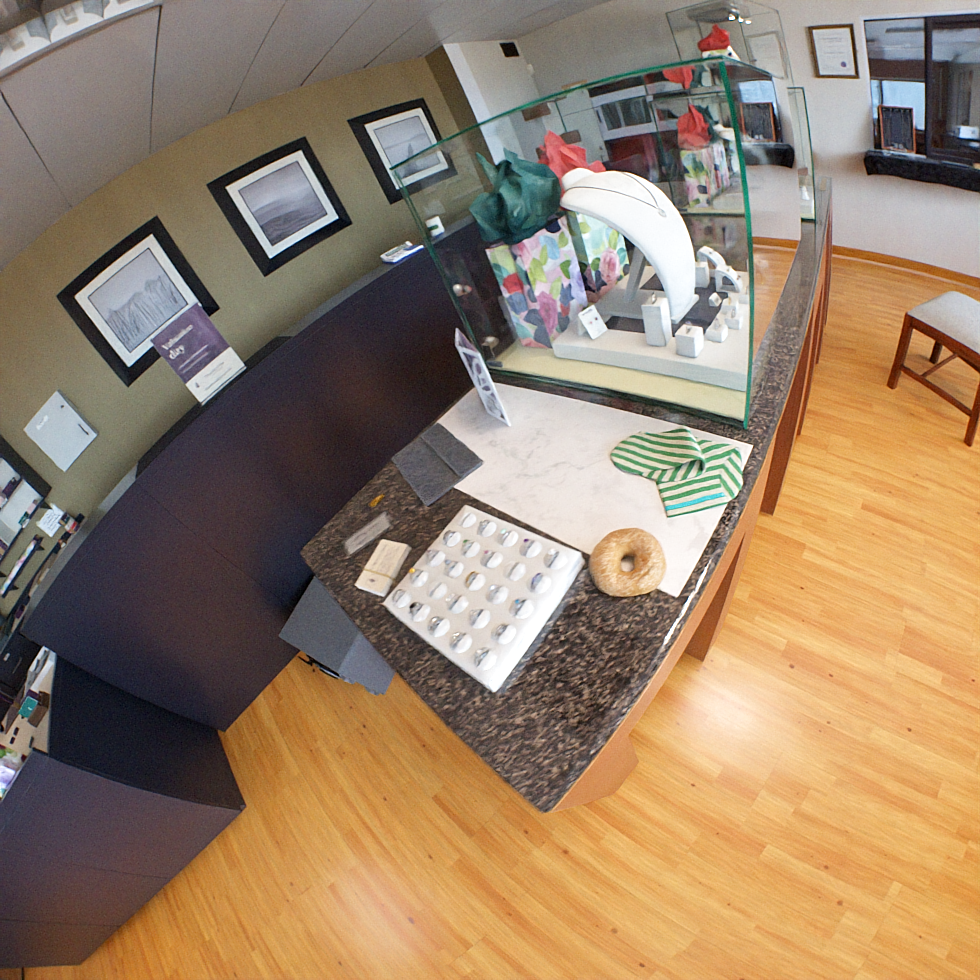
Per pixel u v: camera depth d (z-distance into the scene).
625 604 0.409
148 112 1.015
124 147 1.148
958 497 0.883
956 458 0.963
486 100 2.567
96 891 0.628
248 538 1.375
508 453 0.651
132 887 0.756
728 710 0.934
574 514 0.519
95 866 0.642
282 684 1.590
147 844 0.816
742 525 0.487
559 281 0.752
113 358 1.791
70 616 0.921
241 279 2.220
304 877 0.936
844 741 0.699
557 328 0.793
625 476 0.527
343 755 1.267
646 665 0.356
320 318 1.306
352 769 1.217
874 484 1.128
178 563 1.198
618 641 0.385
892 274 1.839
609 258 0.846
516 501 0.573
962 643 0.627
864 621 0.879
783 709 0.856
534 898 0.753
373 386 1.553
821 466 1.294
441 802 1.050
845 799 0.590
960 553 0.780
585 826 0.867
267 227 2.170
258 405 1.259
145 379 2.002
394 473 0.735
